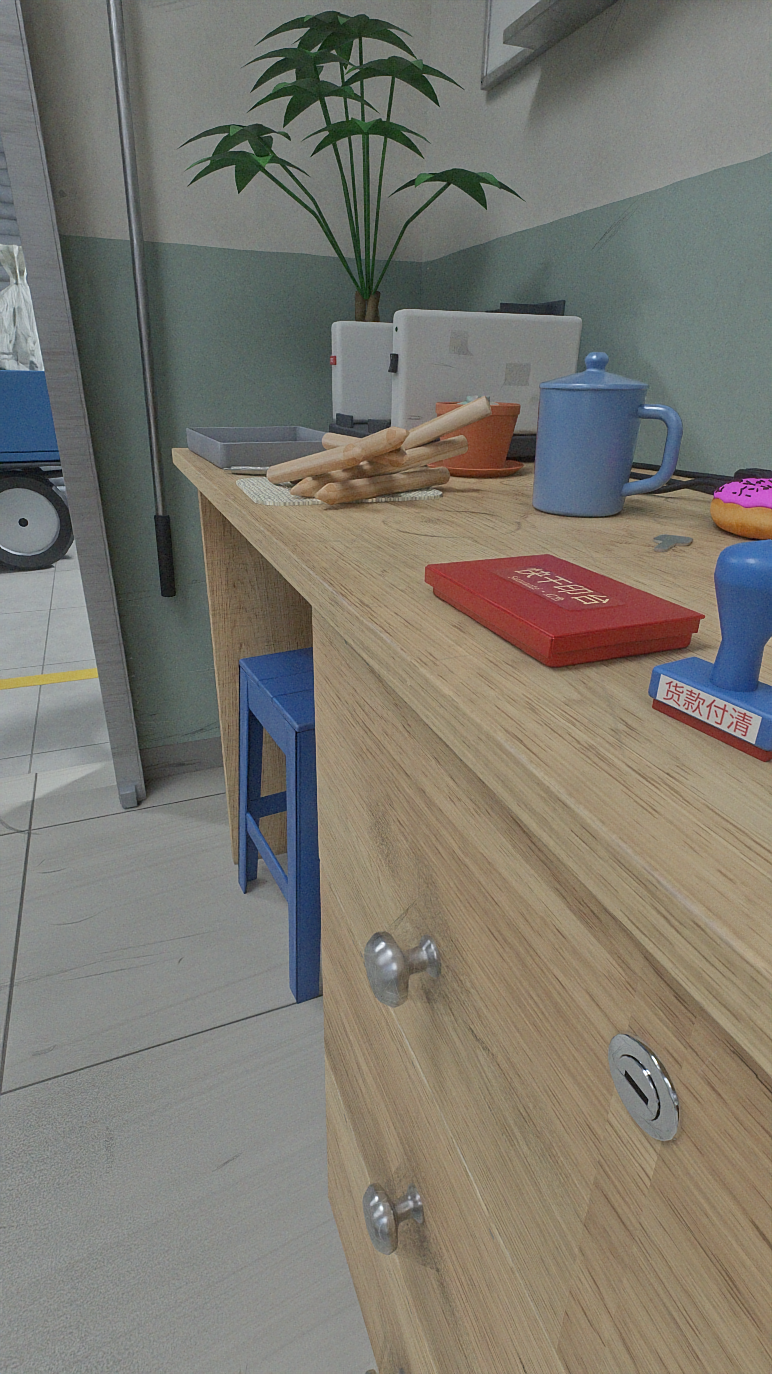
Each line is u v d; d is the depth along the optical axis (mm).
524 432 888
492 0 1029
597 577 338
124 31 1054
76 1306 701
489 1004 283
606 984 205
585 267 937
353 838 440
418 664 275
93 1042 969
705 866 163
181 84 1126
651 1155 197
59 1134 853
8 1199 788
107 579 1300
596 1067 216
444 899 312
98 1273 725
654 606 296
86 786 1557
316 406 1396
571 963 221
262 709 1000
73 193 1130
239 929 1164
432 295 1341
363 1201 416
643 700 246
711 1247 179
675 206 789
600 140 882
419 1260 434
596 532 510
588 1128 226
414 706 282
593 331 939
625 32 824
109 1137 850
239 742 1132
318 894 978
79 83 1082
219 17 1111
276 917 1191
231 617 1118
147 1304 702
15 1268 729
